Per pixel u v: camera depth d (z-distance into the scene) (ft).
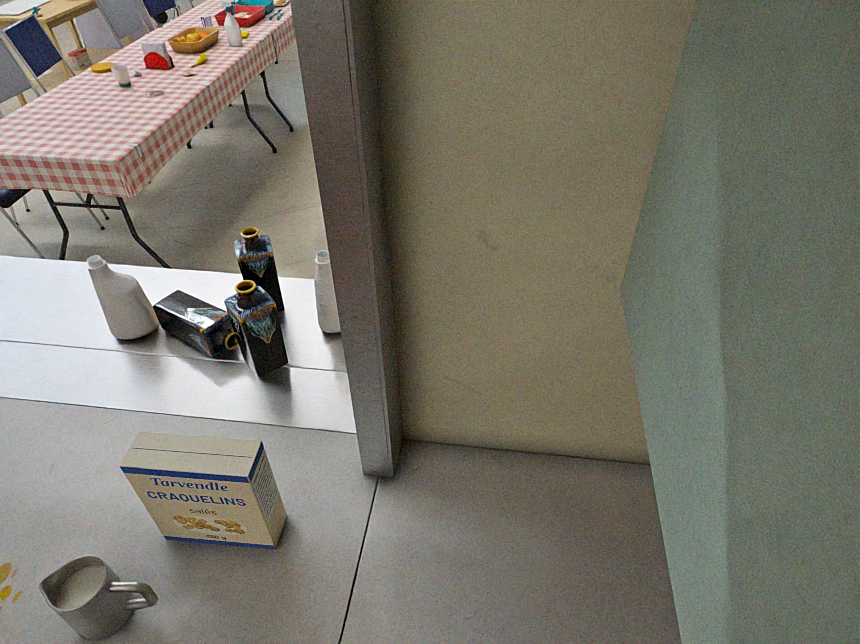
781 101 0.817
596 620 2.689
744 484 0.834
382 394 2.801
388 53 2.016
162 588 2.811
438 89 2.076
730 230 0.961
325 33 1.731
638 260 1.576
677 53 1.899
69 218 11.174
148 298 4.490
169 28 12.249
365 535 3.036
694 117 1.198
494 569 2.873
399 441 3.370
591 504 3.138
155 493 2.690
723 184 1.009
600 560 2.904
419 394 3.194
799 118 0.763
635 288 1.584
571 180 2.242
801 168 0.747
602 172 2.204
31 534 3.026
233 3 10.744
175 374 3.881
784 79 0.814
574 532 3.017
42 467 3.335
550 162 2.204
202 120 9.615
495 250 2.501
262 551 2.949
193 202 11.607
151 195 11.828
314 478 3.270
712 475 0.952
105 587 2.506
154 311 4.164
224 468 2.549
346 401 3.696
